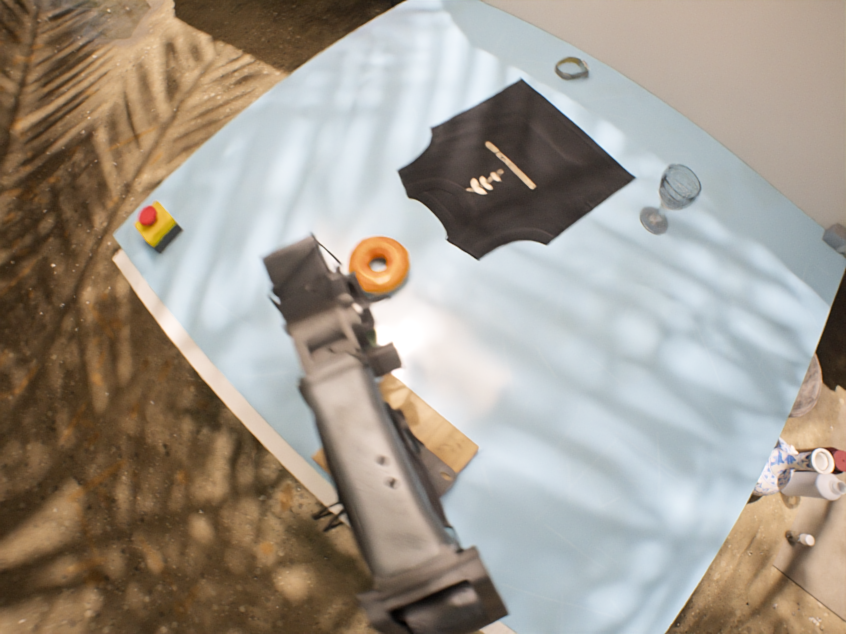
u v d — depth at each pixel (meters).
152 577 1.207
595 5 0.841
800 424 1.348
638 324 0.748
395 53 0.970
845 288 1.529
